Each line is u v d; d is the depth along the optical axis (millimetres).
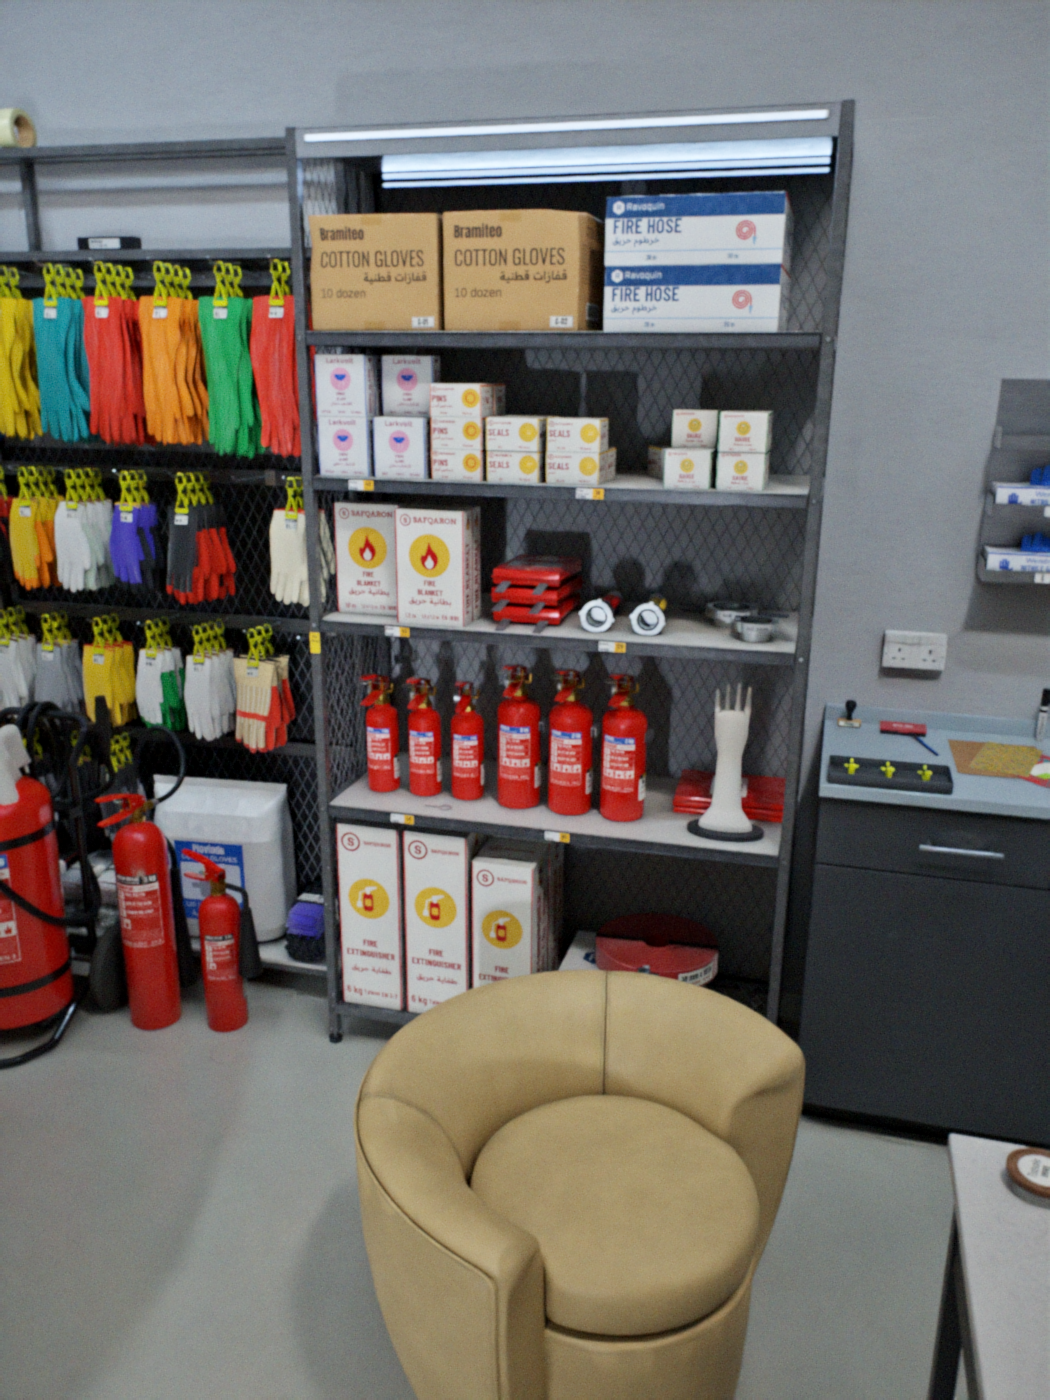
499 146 2326
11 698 3345
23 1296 2248
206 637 3141
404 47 2831
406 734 3294
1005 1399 1118
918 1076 2624
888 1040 2619
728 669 2987
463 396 2509
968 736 2812
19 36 3084
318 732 2830
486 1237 1626
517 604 2727
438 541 2622
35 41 3076
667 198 2290
